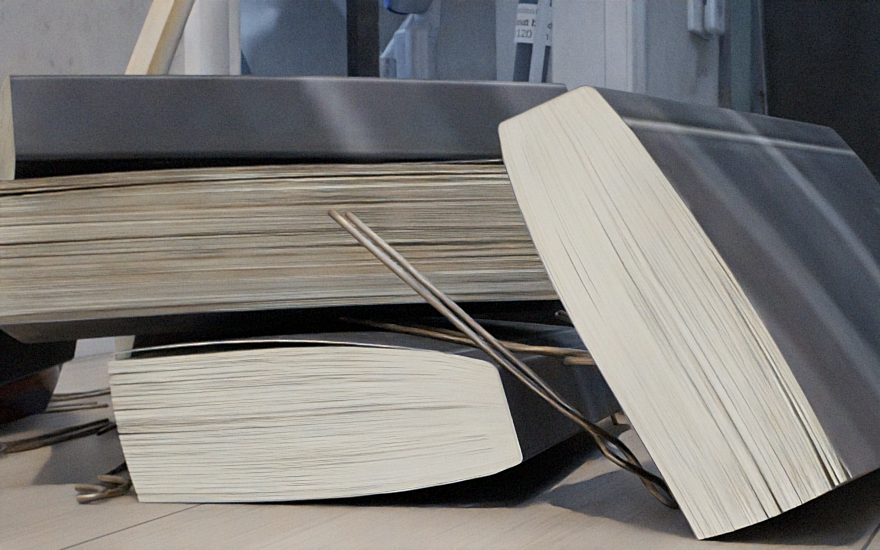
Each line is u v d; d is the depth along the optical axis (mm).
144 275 430
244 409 414
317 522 393
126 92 445
